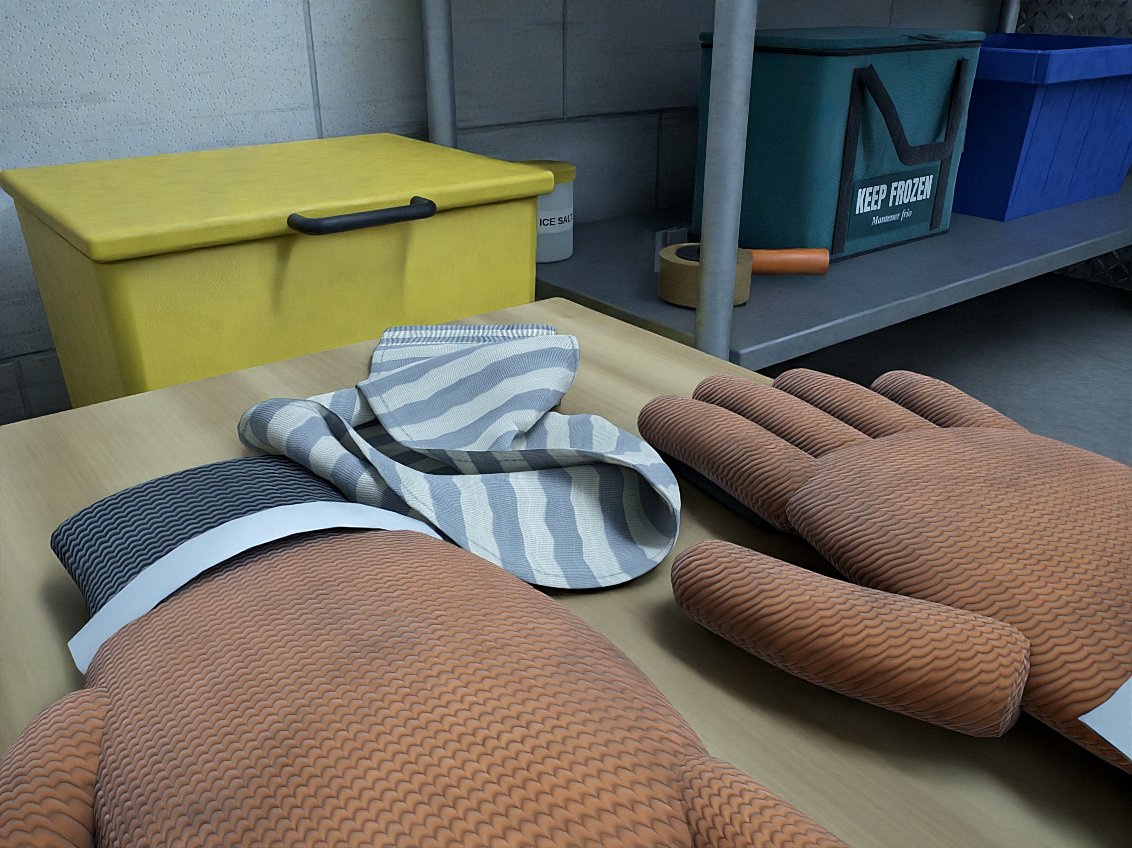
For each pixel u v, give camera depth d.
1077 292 2.043
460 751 0.159
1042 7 2.045
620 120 1.541
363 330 0.916
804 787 0.198
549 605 0.205
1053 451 0.260
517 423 0.322
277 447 0.282
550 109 1.450
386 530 0.233
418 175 0.950
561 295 1.222
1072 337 1.784
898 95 1.282
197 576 0.211
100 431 0.354
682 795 0.162
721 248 0.937
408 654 0.178
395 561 0.212
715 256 0.941
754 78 1.274
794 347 1.058
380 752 0.157
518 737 0.163
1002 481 0.241
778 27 1.690
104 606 0.209
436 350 0.412
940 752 0.207
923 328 1.829
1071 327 1.836
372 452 0.278
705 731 0.213
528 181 0.958
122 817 0.156
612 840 0.151
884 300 1.162
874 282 1.232
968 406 0.308
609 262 1.317
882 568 0.228
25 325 1.102
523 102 1.416
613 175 1.571
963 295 1.250
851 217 1.307
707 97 1.346
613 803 0.156
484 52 1.348
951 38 1.307
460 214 0.936
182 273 0.789
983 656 0.196
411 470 0.279
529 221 0.991
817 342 1.082
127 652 0.192
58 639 0.242
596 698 0.175
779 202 1.297
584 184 1.540
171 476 0.269
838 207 1.280
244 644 0.184
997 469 0.247
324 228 0.799
